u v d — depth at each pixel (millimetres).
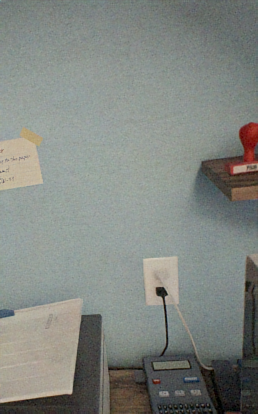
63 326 711
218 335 919
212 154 765
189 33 695
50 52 737
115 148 786
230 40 692
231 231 819
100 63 732
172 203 813
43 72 752
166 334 864
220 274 859
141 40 709
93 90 751
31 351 670
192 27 692
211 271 859
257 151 752
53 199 847
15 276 937
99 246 874
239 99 723
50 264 910
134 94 744
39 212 863
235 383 786
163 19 693
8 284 949
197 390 809
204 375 904
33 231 884
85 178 819
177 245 847
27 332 729
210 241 833
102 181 816
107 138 781
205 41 697
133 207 828
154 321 930
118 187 816
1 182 848
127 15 698
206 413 765
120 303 924
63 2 704
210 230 824
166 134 763
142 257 870
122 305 925
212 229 823
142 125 763
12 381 612
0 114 793
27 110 783
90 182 820
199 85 723
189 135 758
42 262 911
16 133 803
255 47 692
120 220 843
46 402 627
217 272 858
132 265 881
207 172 726
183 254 853
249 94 718
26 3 713
